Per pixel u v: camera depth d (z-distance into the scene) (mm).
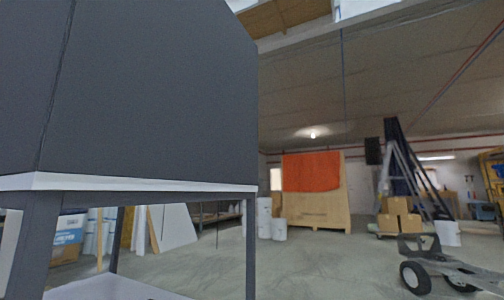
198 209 5284
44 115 391
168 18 688
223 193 890
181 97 705
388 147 4723
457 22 2487
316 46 2886
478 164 6753
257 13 2486
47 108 396
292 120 5831
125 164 512
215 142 850
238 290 1755
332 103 4731
